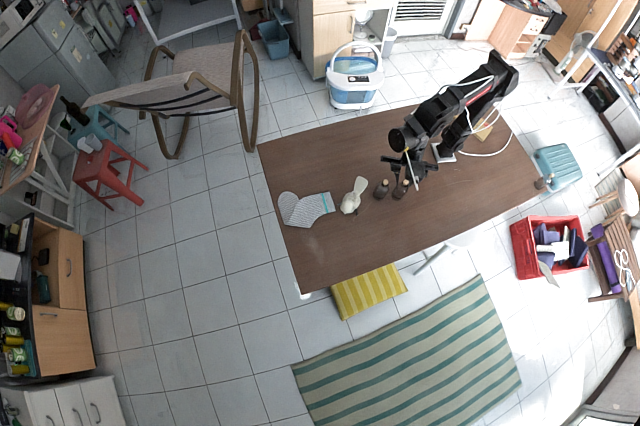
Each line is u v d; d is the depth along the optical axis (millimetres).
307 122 1840
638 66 869
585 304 1259
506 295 1349
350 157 872
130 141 1845
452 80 2026
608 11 1108
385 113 944
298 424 1137
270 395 1201
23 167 915
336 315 1361
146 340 1299
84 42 1545
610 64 1246
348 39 1677
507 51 2135
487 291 1361
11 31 812
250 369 1255
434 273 1427
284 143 899
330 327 1337
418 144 594
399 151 593
